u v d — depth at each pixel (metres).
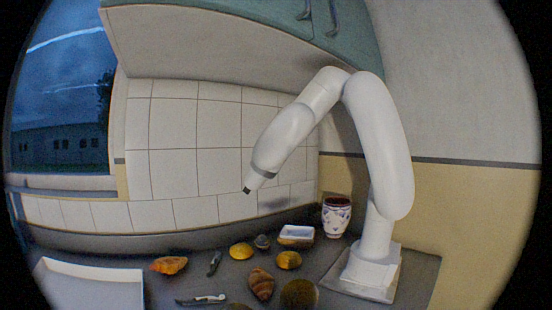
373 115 0.230
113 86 0.389
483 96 0.186
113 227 0.333
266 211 0.642
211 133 0.521
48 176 0.212
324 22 0.296
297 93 0.667
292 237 0.530
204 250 0.491
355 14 0.391
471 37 0.159
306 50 0.322
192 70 0.400
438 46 0.288
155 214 0.421
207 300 0.265
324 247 0.521
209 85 0.507
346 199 0.610
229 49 0.315
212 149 0.525
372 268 0.288
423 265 0.286
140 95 0.387
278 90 0.631
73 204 0.247
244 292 0.319
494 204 0.148
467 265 0.175
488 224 0.152
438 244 0.306
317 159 0.785
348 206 0.544
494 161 0.166
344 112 0.662
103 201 0.323
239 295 0.307
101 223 0.308
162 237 0.417
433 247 0.320
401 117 0.459
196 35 0.245
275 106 0.648
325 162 0.756
